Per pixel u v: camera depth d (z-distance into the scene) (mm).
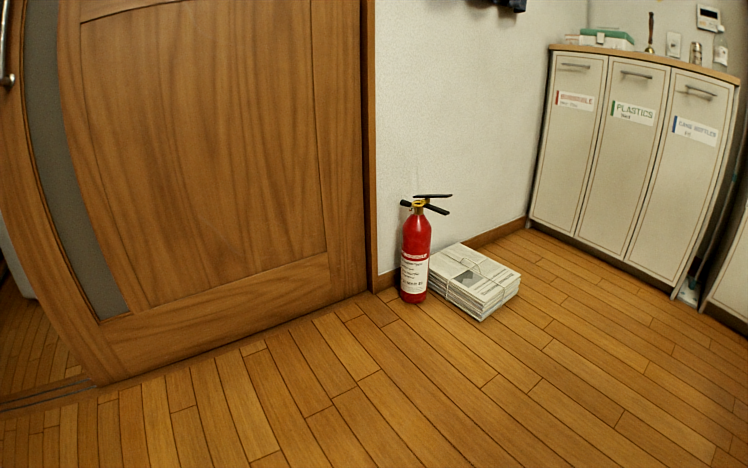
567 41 1051
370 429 601
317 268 877
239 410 616
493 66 938
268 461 515
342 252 907
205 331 734
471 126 989
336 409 643
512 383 698
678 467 395
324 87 678
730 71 697
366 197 871
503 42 920
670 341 745
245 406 628
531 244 1314
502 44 921
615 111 929
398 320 912
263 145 657
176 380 662
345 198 840
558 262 1182
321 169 763
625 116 903
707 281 905
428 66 798
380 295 1016
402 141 854
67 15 280
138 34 402
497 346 811
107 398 559
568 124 1107
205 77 522
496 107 1025
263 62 578
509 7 856
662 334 778
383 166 851
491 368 744
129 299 579
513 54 971
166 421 552
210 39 493
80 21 308
